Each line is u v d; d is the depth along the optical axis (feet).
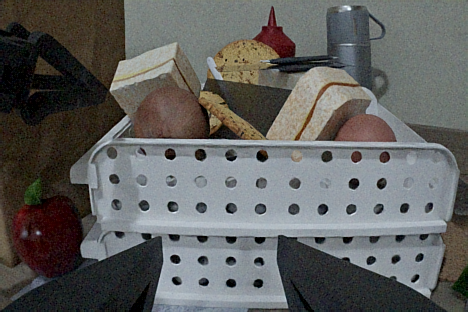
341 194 1.077
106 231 1.122
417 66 2.138
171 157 1.203
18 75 0.737
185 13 2.594
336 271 0.333
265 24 2.417
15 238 1.168
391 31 2.148
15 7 1.204
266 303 1.151
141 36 2.758
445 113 2.134
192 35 2.614
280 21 2.379
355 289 0.291
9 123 1.249
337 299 0.278
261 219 1.107
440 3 1.996
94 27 1.629
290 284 0.411
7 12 1.176
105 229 1.111
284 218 1.103
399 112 2.241
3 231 1.254
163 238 1.138
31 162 1.364
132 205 1.115
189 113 1.200
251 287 1.168
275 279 1.157
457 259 1.311
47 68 1.398
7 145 1.248
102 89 0.968
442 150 1.029
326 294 0.302
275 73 1.541
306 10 2.304
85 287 0.295
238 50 1.758
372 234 1.076
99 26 1.660
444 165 1.040
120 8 1.781
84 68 0.881
